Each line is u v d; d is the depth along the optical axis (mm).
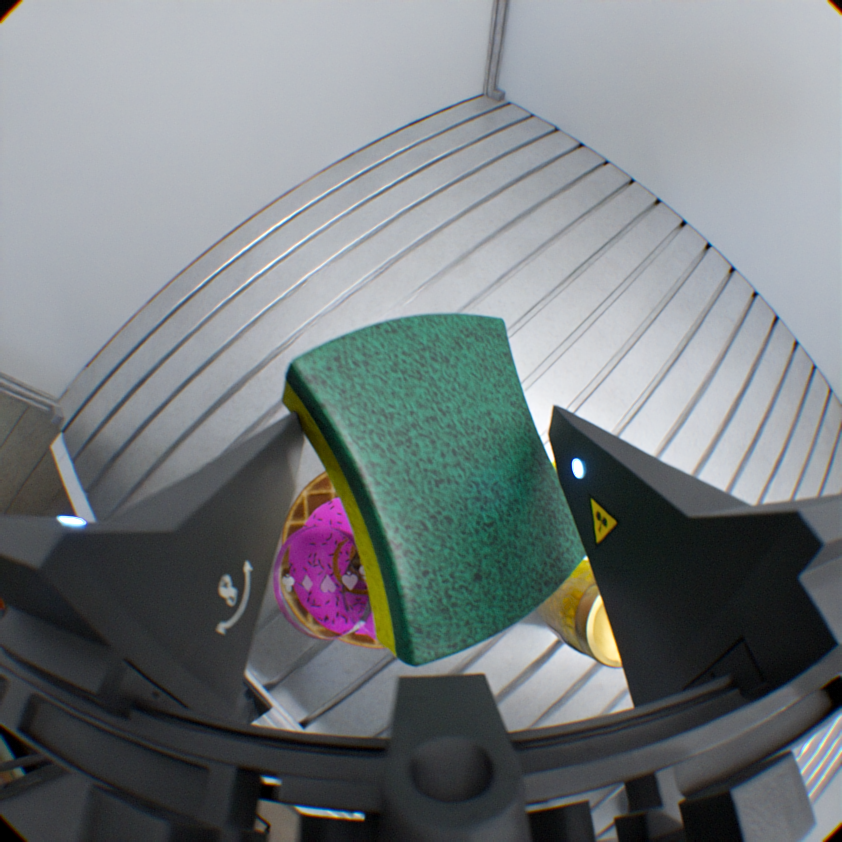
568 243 450
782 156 270
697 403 394
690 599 51
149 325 421
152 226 356
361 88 403
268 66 294
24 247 232
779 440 381
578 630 229
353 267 437
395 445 92
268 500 84
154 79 219
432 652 80
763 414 390
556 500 108
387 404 94
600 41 336
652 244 456
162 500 59
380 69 391
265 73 300
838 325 339
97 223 293
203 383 399
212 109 295
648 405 393
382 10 305
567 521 107
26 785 62
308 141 427
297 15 255
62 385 390
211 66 250
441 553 88
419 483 91
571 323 418
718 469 372
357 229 453
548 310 422
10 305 255
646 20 263
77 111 183
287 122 379
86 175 242
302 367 87
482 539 94
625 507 70
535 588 96
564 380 399
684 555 53
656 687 56
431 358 103
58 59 127
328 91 376
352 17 294
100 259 328
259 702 287
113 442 380
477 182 478
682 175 419
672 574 56
